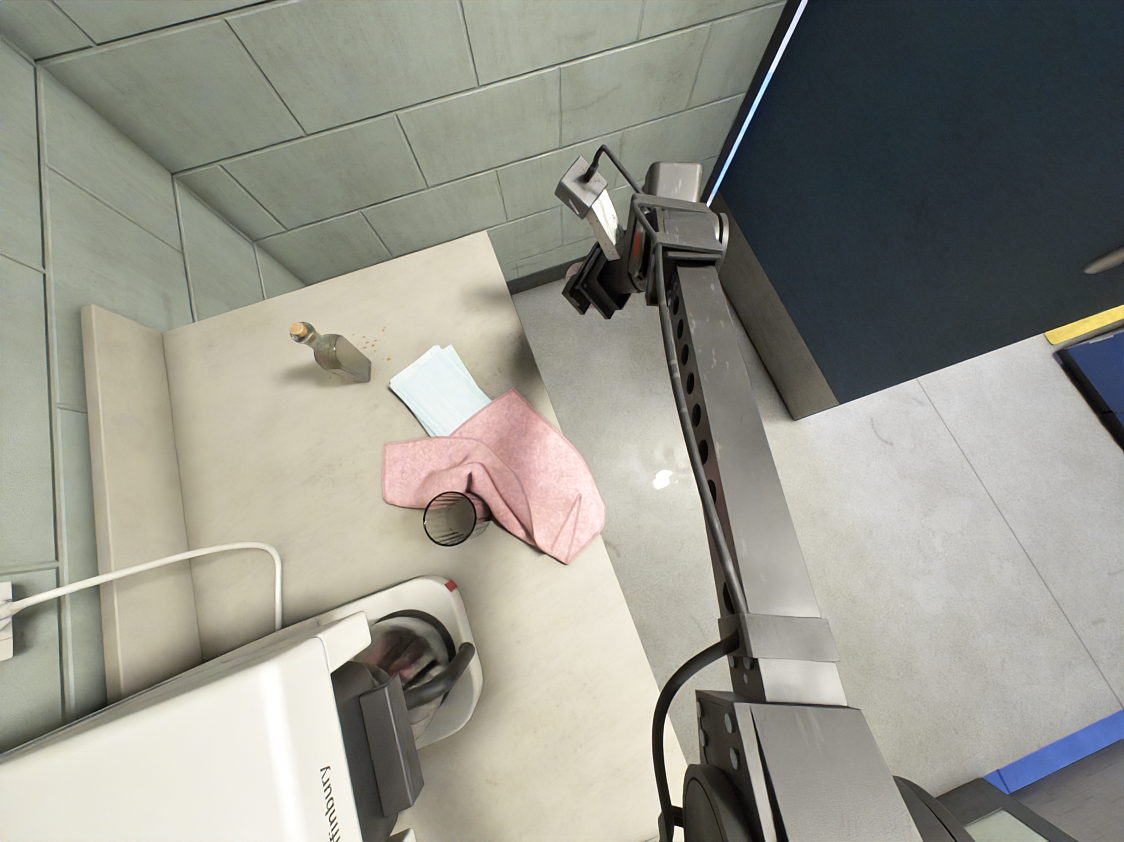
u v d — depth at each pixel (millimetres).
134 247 627
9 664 346
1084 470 1421
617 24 805
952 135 725
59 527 413
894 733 1225
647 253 339
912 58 743
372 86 754
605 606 497
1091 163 581
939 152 753
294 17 627
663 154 1187
